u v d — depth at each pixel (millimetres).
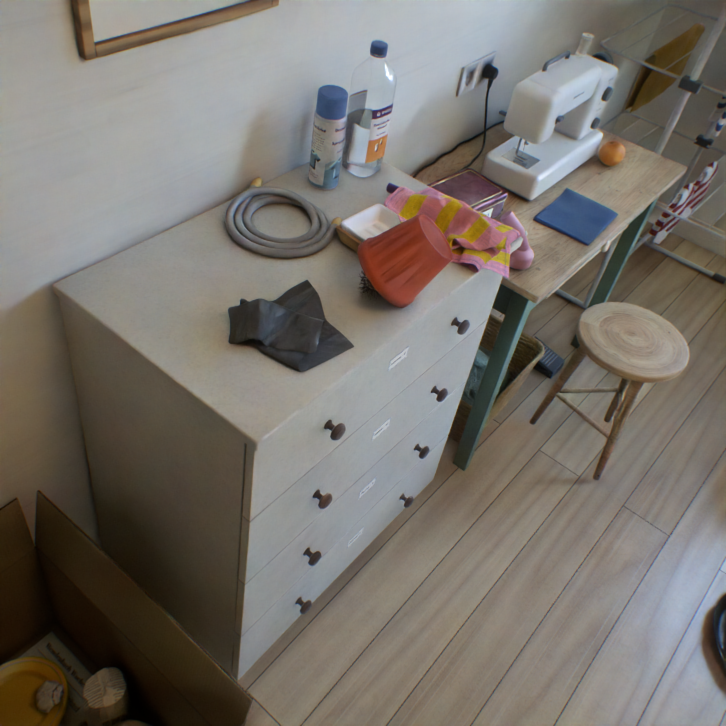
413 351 1480
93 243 1355
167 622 1407
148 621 1449
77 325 1346
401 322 1360
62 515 1515
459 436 2403
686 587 2178
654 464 2482
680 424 2625
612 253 2547
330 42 1571
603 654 2002
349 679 1863
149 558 1710
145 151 1336
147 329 1262
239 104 1456
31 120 1139
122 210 1366
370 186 1661
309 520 1532
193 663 1399
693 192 2772
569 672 1955
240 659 1659
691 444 2566
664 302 3100
